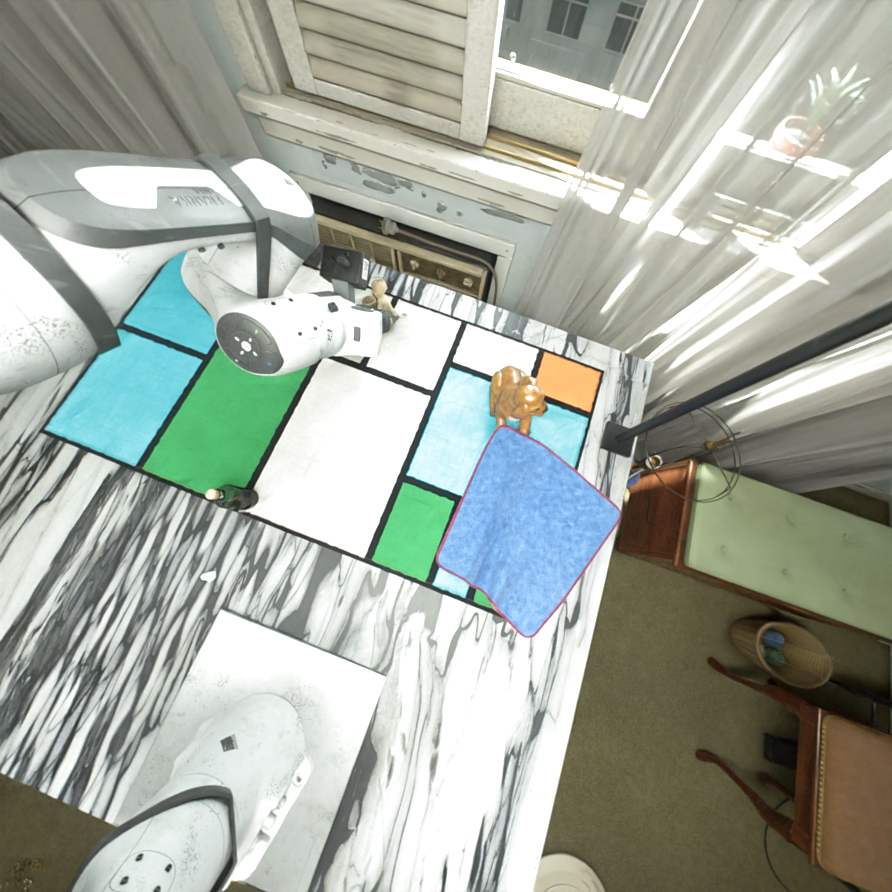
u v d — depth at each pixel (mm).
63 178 187
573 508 596
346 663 512
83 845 1076
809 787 898
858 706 1291
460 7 557
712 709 1265
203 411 611
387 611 543
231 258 330
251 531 564
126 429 596
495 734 507
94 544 547
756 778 1214
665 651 1309
